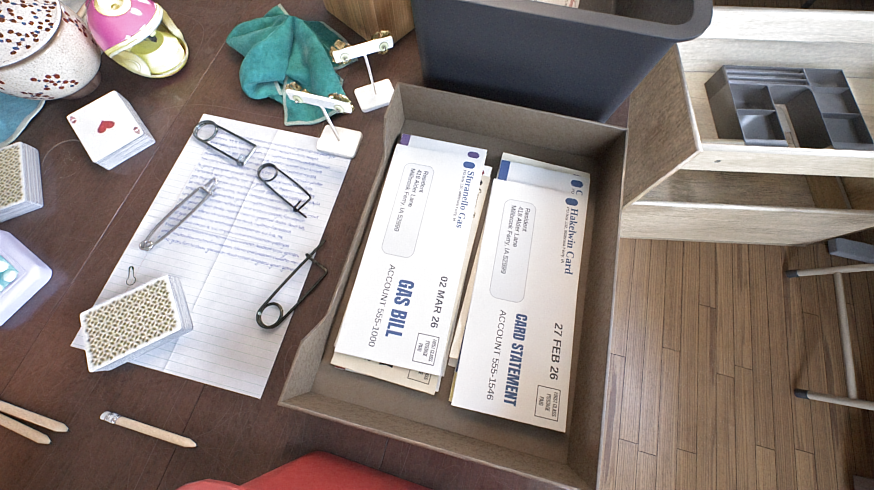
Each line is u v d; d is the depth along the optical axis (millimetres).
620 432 966
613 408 986
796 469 935
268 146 398
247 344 325
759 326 1062
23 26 337
